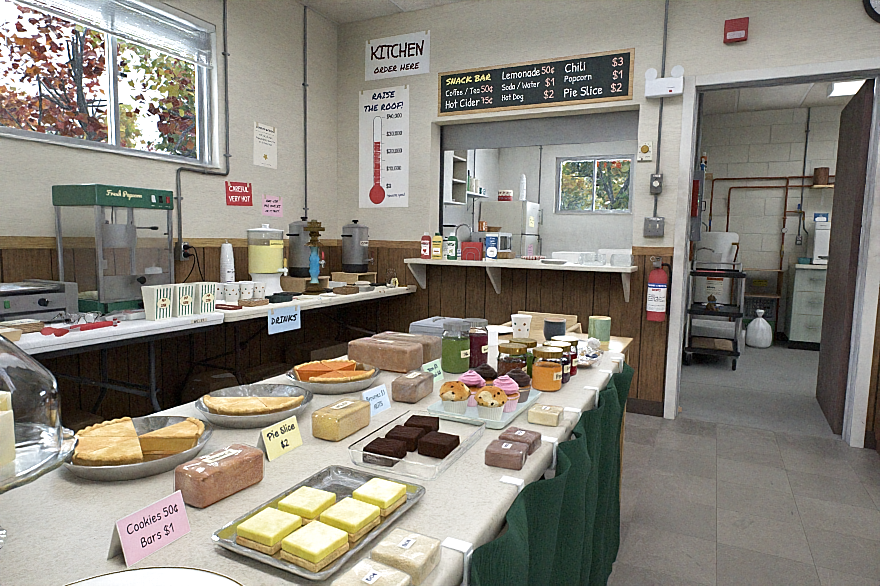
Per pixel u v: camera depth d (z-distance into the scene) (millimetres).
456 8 3900
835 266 3571
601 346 2026
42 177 2528
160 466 828
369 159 4317
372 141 4293
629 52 3407
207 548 644
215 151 3413
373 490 743
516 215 6937
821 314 5669
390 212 4274
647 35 3363
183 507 679
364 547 653
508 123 3975
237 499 765
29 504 739
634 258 3497
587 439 1226
